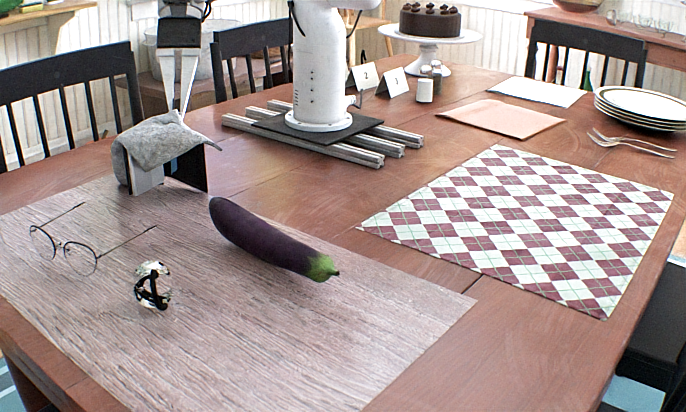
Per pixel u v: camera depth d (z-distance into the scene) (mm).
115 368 572
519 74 3676
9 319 631
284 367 588
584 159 1123
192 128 1226
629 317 662
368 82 1527
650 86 3178
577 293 708
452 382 571
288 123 1158
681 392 808
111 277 721
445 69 1677
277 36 1680
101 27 2853
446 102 1432
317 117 1138
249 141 1160
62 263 745
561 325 652
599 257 786
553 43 1904
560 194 970
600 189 993
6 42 2469
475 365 594
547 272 752
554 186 999
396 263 771
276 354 605
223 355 601
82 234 816
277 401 544
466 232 846
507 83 1602
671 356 1029
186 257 770
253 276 735
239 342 620
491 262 774
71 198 919
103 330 626
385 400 549
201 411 527
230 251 787
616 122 1356
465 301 695
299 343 622
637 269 759
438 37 1584
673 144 1236
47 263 743
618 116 1335
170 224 850
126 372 568
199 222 857
